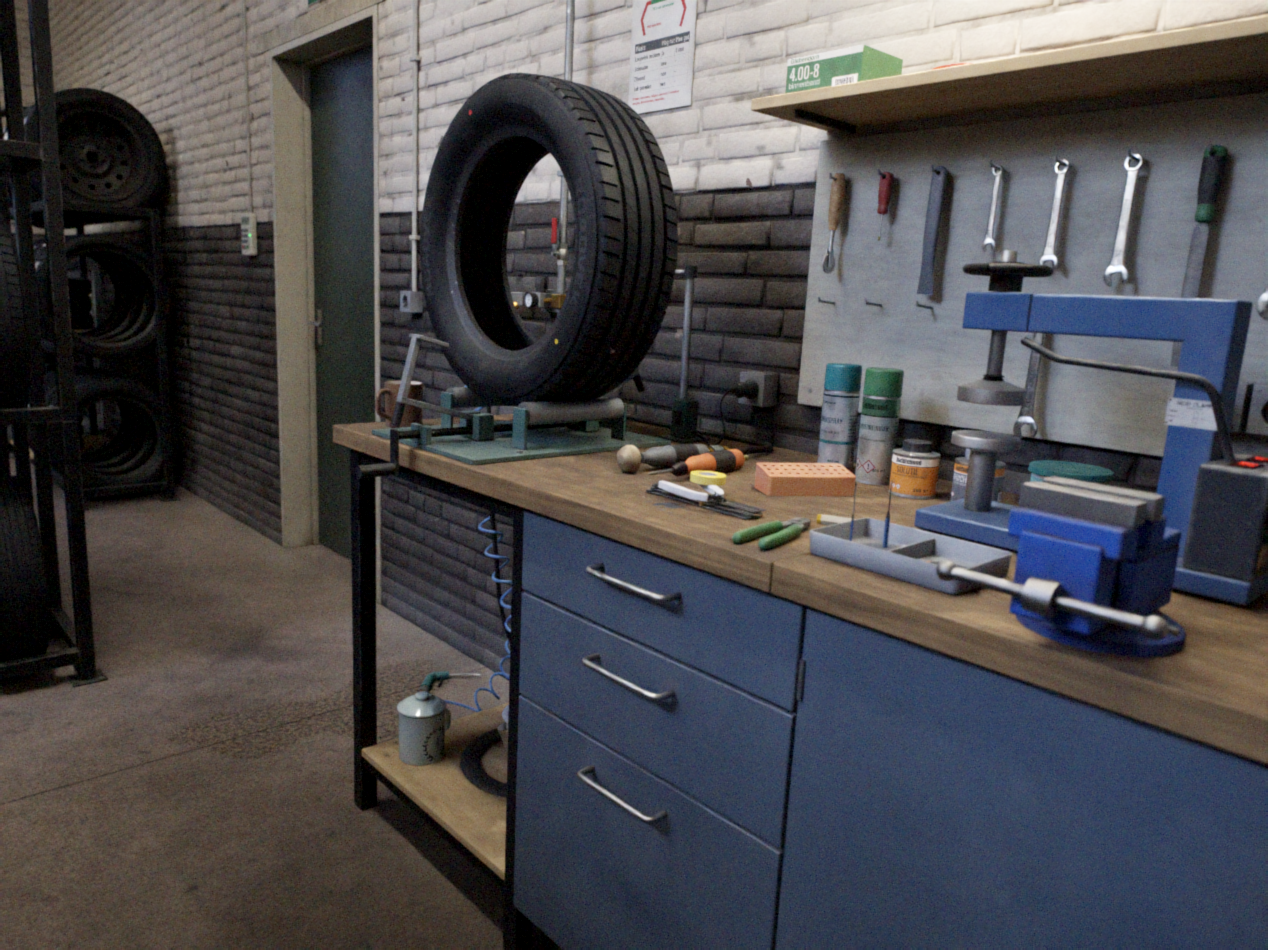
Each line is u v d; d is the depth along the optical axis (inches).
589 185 59.57
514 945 64.44
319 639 120.79
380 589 134.33
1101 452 57.08
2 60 103.80
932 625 36.04
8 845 74.60
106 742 91.67
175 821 79.01
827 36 68.93
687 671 47.90
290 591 138.86
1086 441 57.00
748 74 74.75
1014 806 35.04
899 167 64.70
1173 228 52.28
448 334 74.27
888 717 38.90
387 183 121.05
